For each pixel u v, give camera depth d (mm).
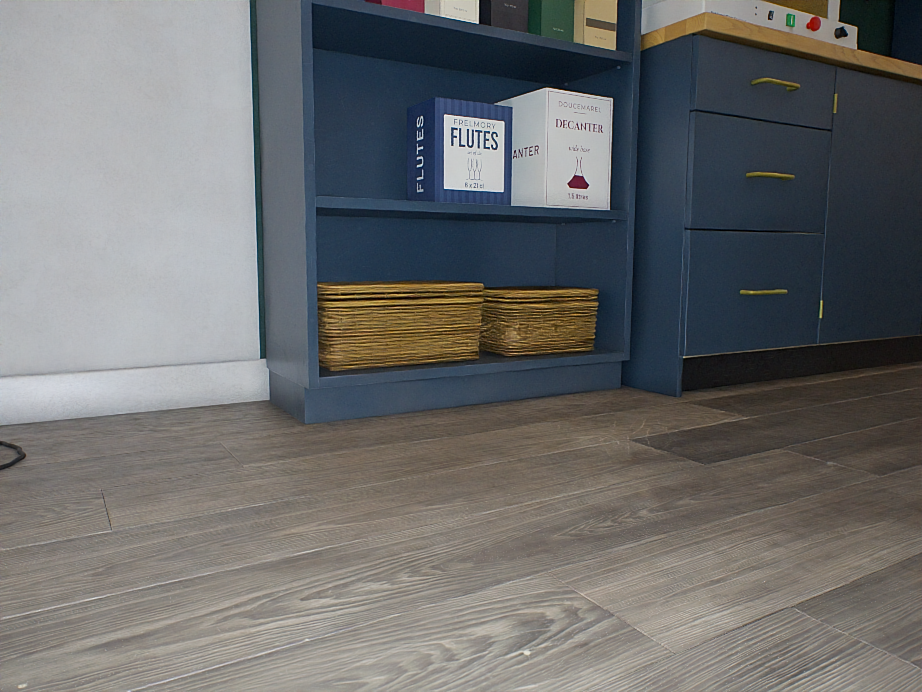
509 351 1780
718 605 730
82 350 1553
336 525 941
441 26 1530
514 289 1831
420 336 1632
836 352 2212
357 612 712
